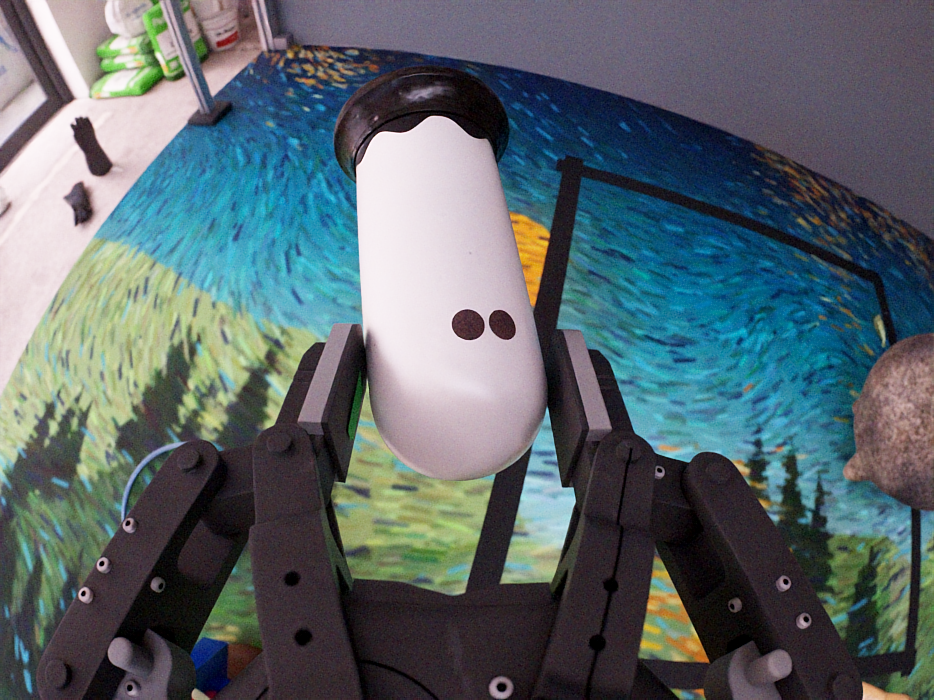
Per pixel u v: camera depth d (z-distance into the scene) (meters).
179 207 0.507
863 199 0.653
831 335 0.486
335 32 0.688
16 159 1.753
